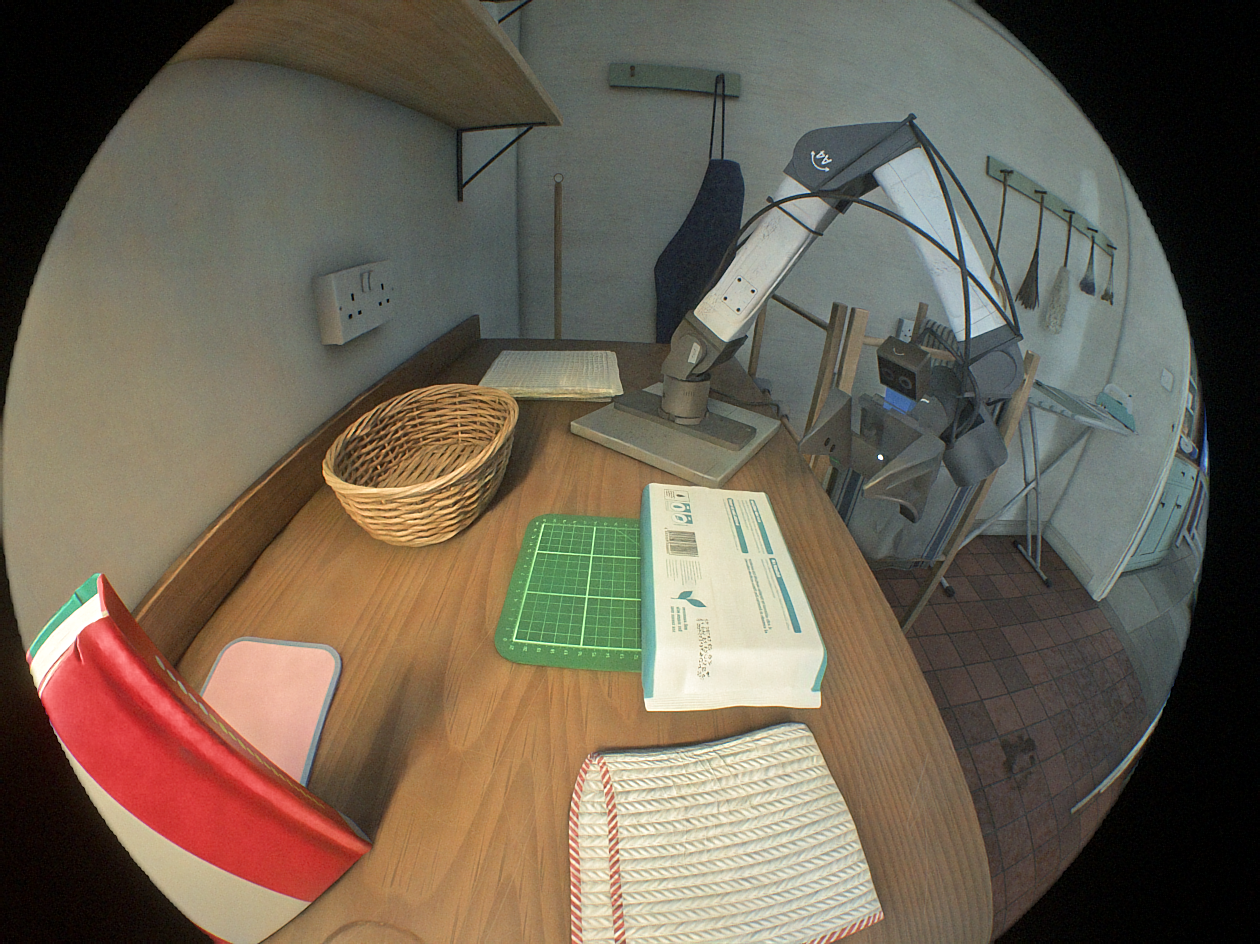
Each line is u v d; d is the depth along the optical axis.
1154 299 0.780
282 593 0.326
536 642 0.308
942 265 0.304
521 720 0.257
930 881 0.142
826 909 0.136
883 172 0.294
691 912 0.145
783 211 0.376
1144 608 1.187
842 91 0.958
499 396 0.515
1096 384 1.330
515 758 0.234
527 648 0.303
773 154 1.117
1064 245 1.040
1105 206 0.826
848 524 0.981
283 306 0.384
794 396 1.568
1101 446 1.390
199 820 0.080
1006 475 1.668
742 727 0.254
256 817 0.105
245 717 0.220
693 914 0.145
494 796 0.212
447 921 0.145
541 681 0.283
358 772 0.211
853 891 0.140
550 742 0.245
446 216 0.767
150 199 0.175
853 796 0.204
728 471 0.498
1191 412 0.964
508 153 1.082
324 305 0.439
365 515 0.360
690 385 0.548
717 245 1.218
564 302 1.439
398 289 0.636
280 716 0.229
